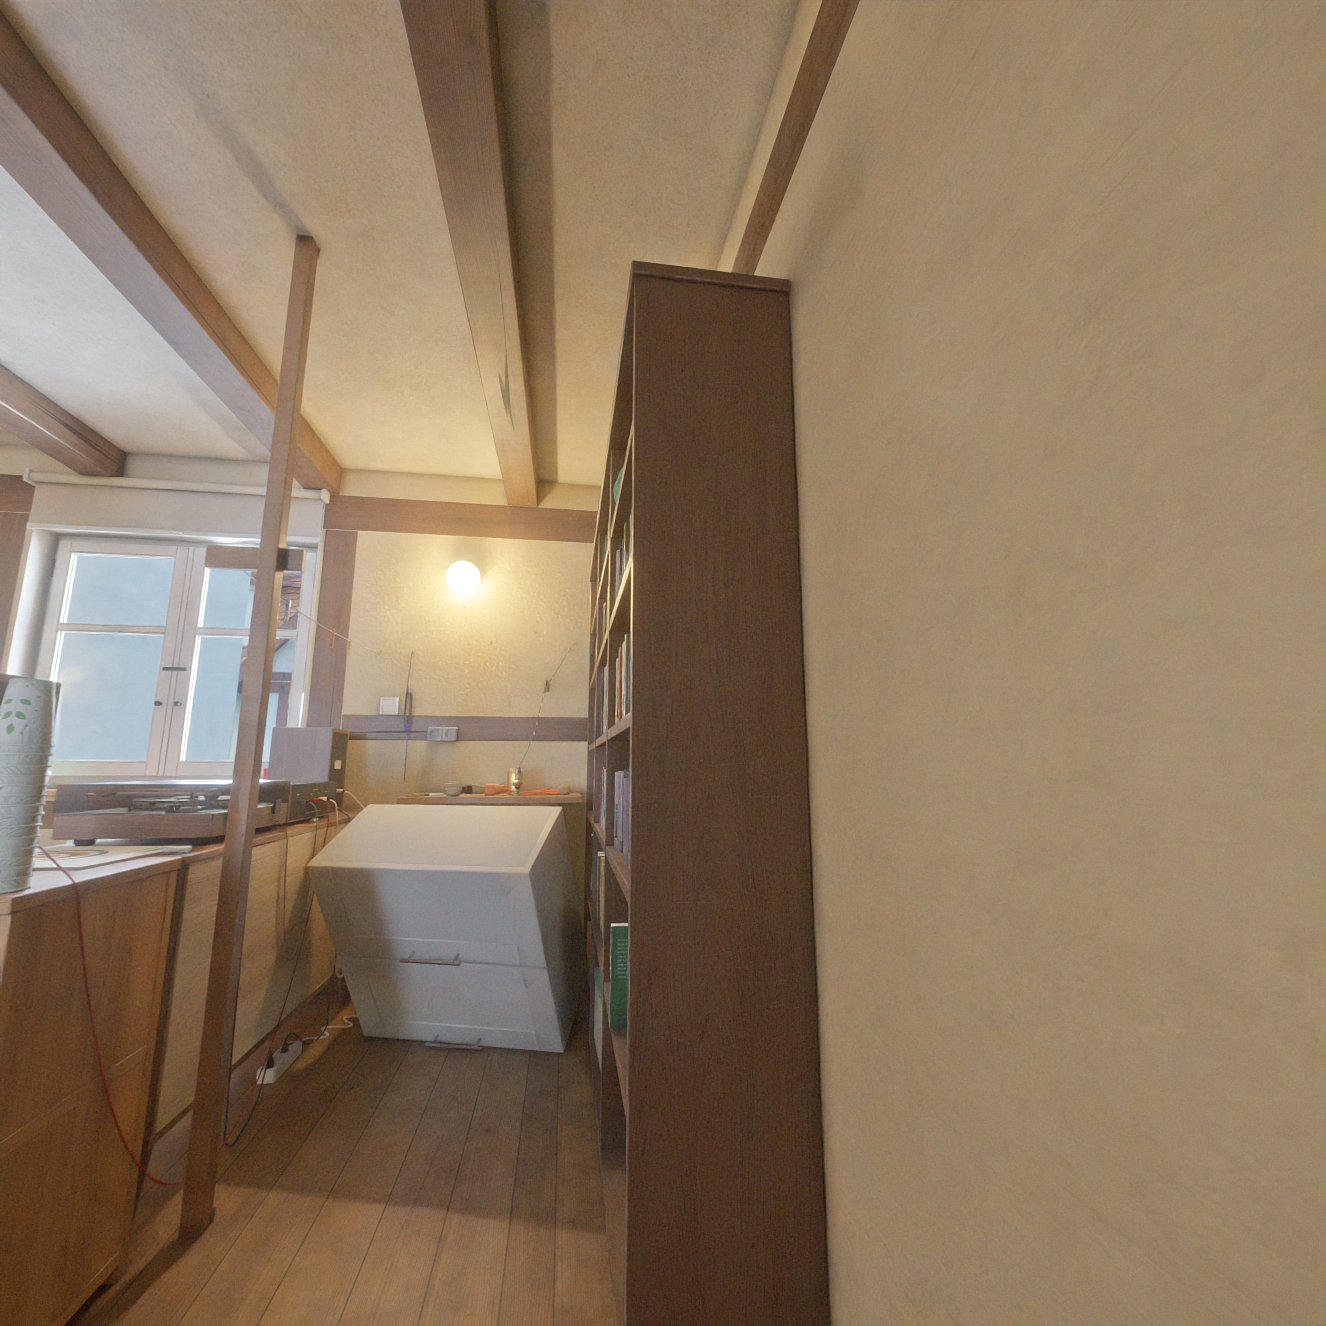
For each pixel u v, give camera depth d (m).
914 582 0.733
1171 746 0.417
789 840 1.007
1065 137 0.523
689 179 1.542
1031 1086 0.532
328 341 2.132
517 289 1.768
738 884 0.982
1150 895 0.429
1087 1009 0.478
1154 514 0.434
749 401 1.134
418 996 2.144
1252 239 0.376
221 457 2.935
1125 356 0.460
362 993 2.174
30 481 2.772
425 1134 1.655
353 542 2.983
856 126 0.921
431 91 1.211
